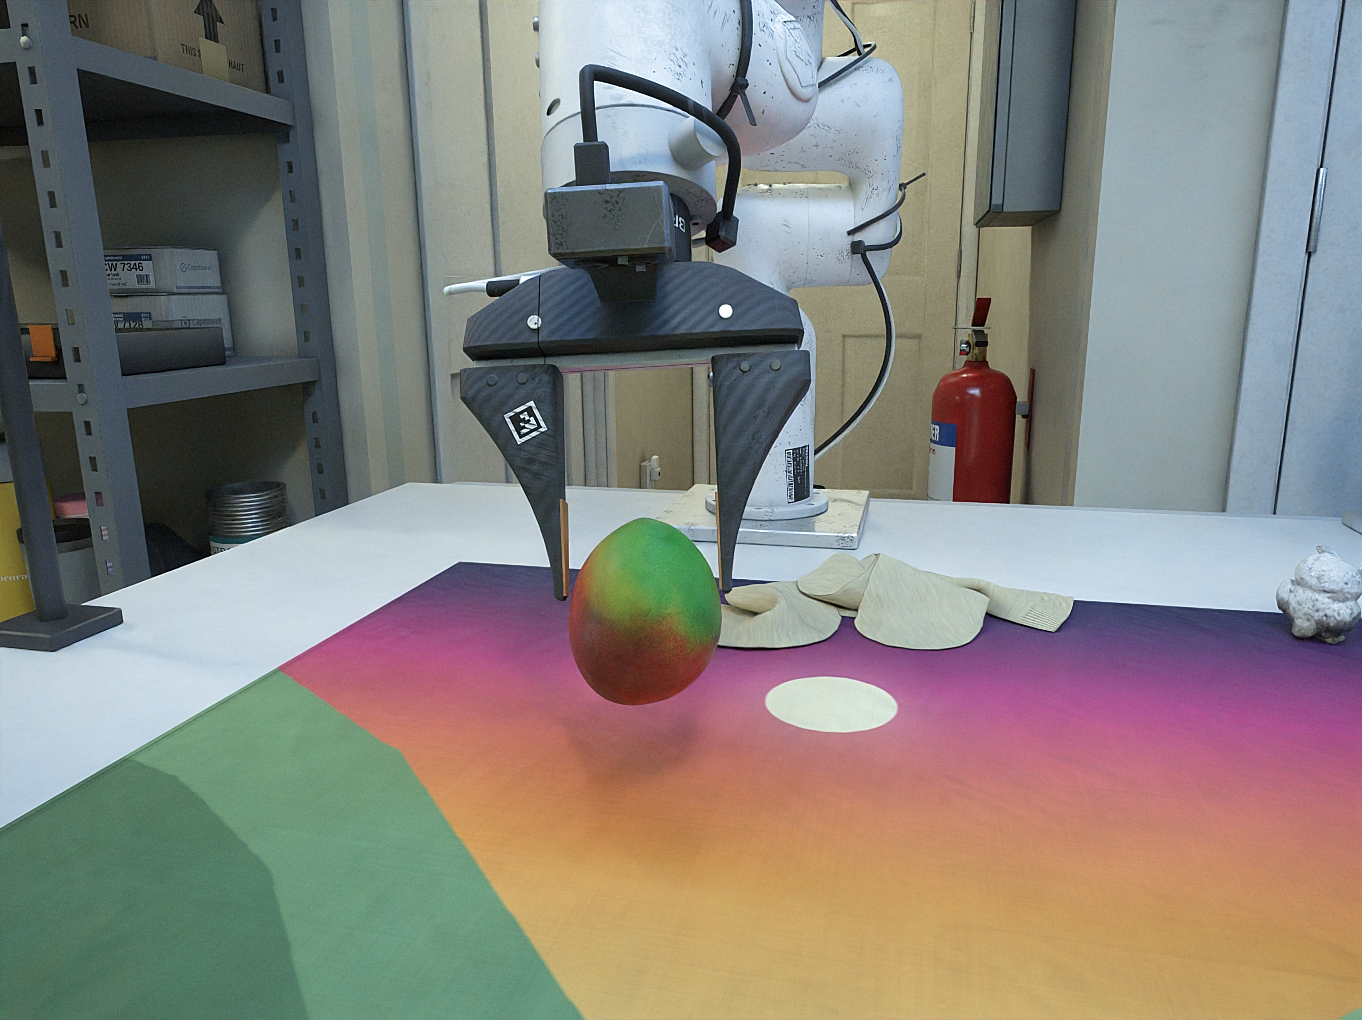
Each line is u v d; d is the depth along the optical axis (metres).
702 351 0.394
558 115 0.387
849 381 3.405
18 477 0.630
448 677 0.580
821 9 0.789
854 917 0.354
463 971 0.328
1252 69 1.056
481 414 0.388
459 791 0.447
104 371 0.983
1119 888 0.370
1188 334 1.130
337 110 1.307
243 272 1.396
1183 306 1.125
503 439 0.387
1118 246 1.126
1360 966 0.326
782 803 0.434
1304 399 1.120
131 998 0.317
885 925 0.350
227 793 0.447
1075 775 0.456
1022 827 0.412
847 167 0.844
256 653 0.625
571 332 0.384
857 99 0.802
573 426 2.453
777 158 0.836
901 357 3.341
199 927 0.352
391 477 1.484
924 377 3.334
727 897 0.367
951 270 3.235
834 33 3.151
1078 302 1.233
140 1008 0.313
